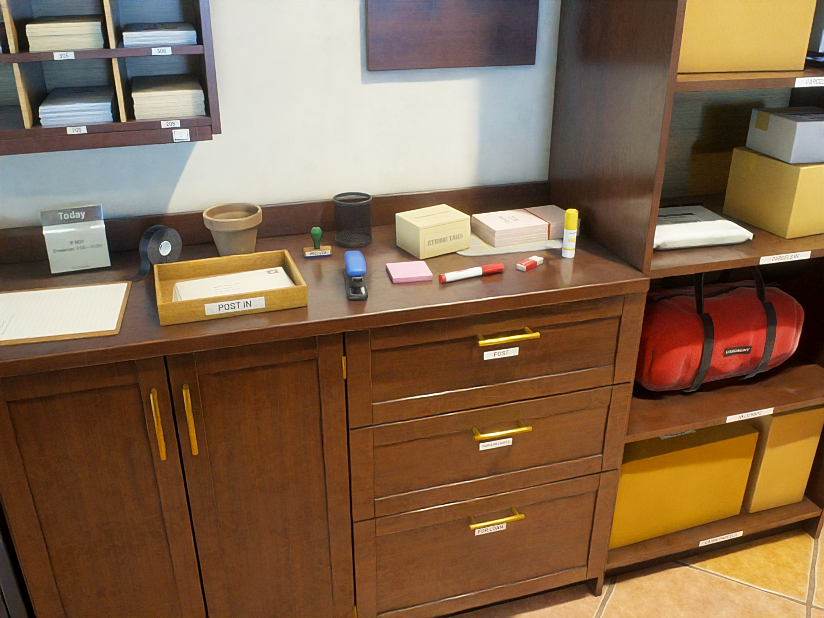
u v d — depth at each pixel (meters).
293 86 1.561
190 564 1.430
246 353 1.284
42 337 1.219
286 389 1.341
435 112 1.673
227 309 1.287
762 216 1.701
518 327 1.425
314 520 1.479
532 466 1.588
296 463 1.412
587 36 1.563
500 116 1.721
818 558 1.960
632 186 1.477
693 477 1.847
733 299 1.781
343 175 1.671
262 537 1.459
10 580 1.386
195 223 1.601
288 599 1.544
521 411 1.511
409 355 1.387
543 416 1.540
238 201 1.627
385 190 1.714
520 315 1.416
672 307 1.734
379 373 1.384
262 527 1.450
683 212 1.708
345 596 1.579
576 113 1.648
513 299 1.382
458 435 1.496
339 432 1.405
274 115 1.574
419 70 1.624
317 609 1.578
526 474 1.585
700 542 1.885
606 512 1.705
